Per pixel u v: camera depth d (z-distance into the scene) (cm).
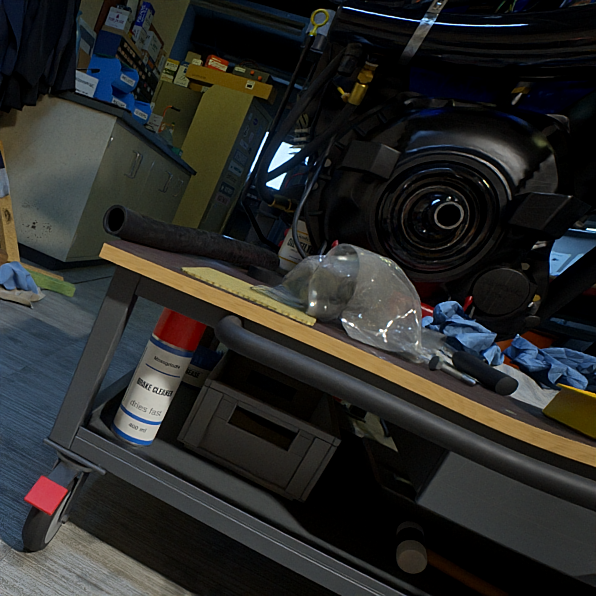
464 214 104.6
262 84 582.0
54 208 285.4
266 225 174.8
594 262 112.3
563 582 84.3
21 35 241.0
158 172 381.7
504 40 95.9
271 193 148.9
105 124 267.7
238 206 802.0
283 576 99.3
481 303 113.8
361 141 108.8
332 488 93.0
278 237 815.6
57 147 278.3
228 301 64.2
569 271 115.6
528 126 104.2
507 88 117.6
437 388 57.4
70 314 221.3
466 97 119.8
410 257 107.8
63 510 80.2
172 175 406.0
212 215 661.9
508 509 58.3
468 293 115.1
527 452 57.6
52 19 244.6
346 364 63.3
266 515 75.6
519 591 80.8
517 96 112.7
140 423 80.1
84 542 88.7
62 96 270.2
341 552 73.0
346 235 119.7
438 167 102.9
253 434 82.1
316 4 626.9
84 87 273.6
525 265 115.8
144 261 67.0
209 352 120.0
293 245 141.3
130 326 238.0
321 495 88.6
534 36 95.0
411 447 74.0
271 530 70.4
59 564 81.8
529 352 86.6
